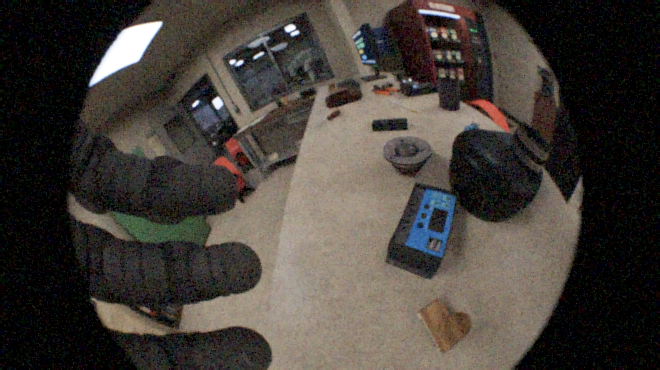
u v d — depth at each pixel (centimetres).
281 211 193.9
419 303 14.0
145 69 67.5
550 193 8.3
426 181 25.7
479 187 14.5
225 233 205.4
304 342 14.9
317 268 22.5
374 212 25.8
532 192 8.7
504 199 11.5
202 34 104.9
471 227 16.8
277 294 21.2
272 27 134.4
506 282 8.9
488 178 13.0
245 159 298.0
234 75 182.5
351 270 20.6
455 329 6.1
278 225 179.3
